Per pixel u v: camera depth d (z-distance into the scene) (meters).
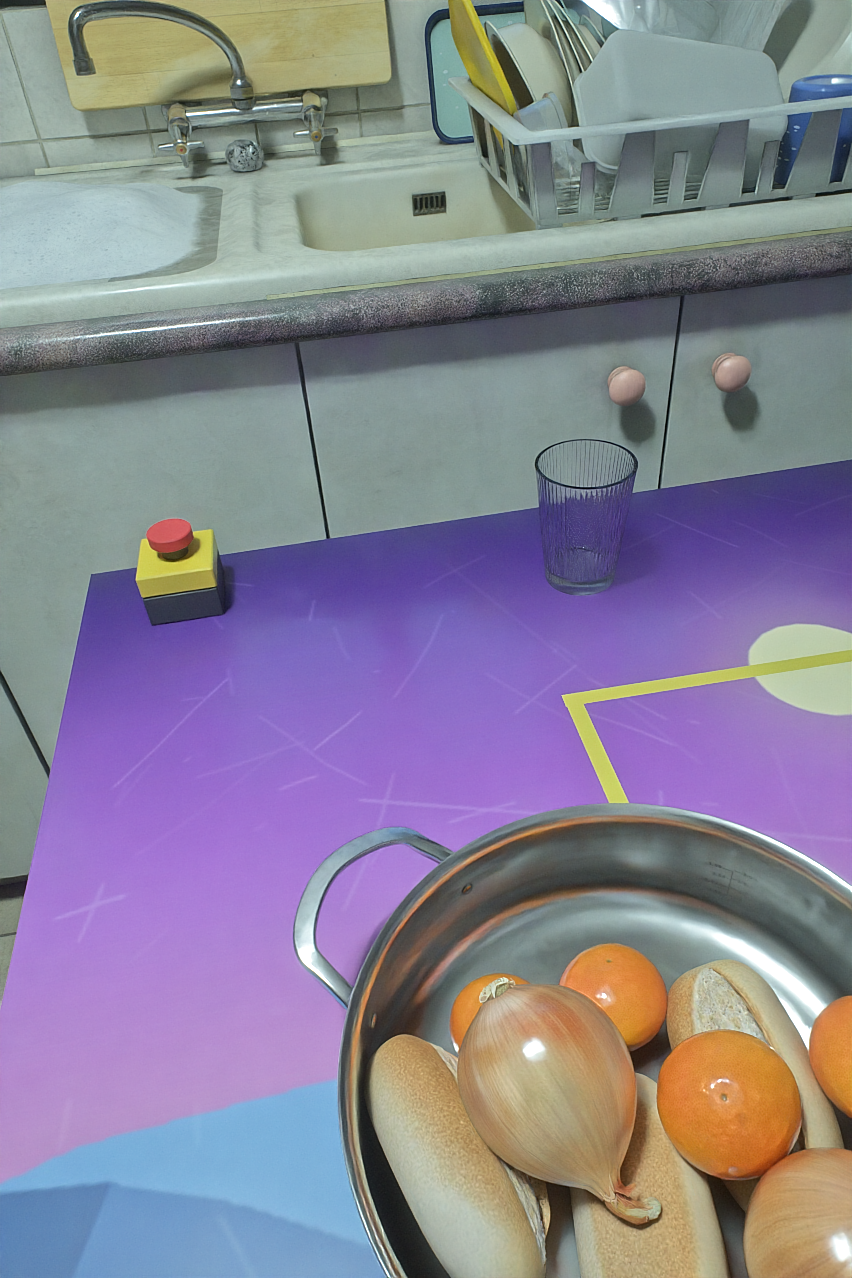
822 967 0.508
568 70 0.980
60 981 0.552
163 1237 0.443
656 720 0.692
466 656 0.764
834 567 0.829
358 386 0.974
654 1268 0.378
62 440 0.961
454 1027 0.468
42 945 0.572
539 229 0.964
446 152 1.268
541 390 1.011
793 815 0.614
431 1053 0.445
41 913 0.591
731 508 0.918
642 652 0.754
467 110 1.301
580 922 0.556
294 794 0.656
